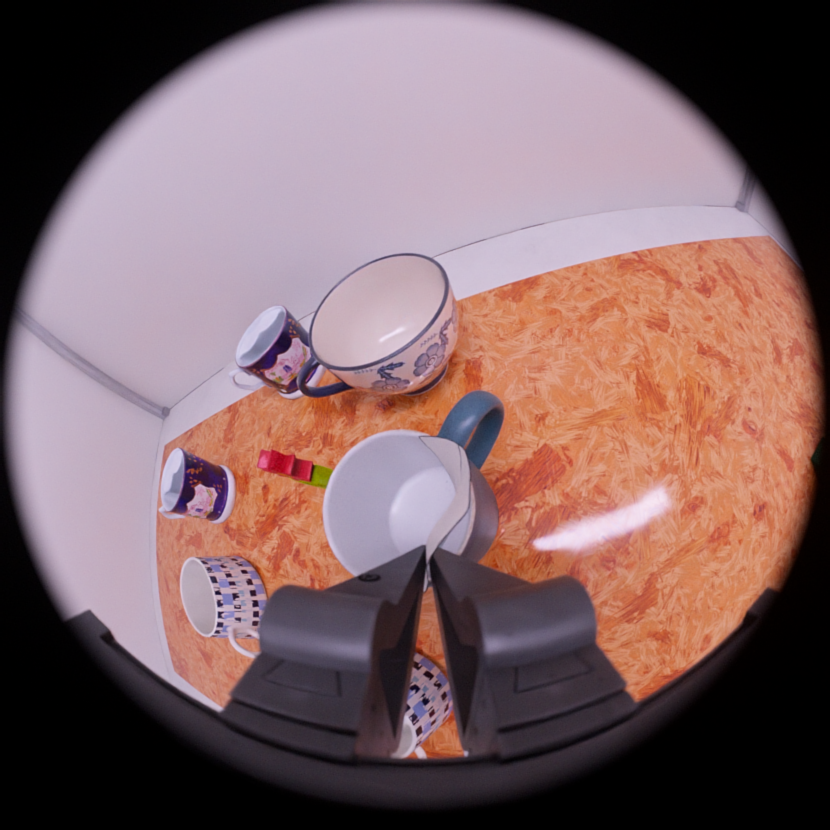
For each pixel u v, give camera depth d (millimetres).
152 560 349
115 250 187
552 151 217
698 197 209
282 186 229
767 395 117
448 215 303
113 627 173
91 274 186
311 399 325
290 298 373
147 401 470
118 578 253
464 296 306
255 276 325
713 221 202
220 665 208
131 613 236
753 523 92
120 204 140
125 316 283
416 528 212
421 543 206
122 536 311
